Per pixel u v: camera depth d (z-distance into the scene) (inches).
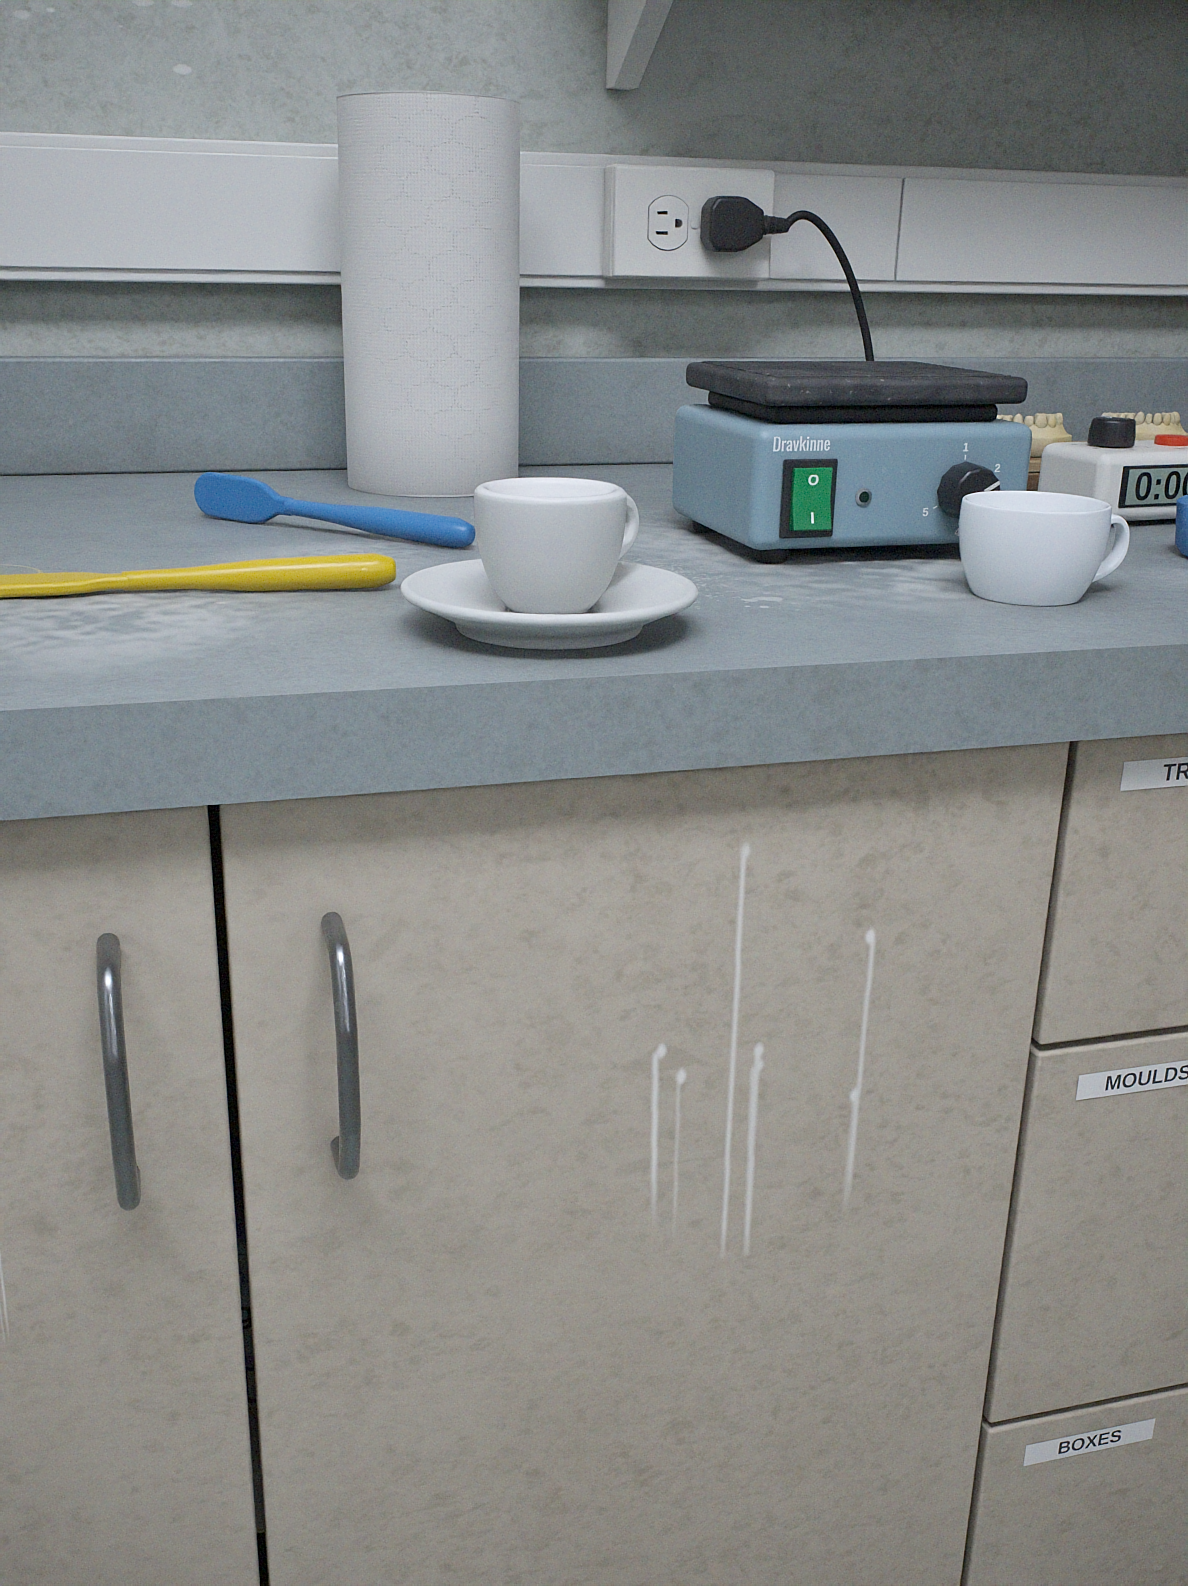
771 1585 29.68
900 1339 28.50
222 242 38.95
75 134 38.31
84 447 40.01
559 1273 25.85
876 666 23.15
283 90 39.27
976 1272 28.47
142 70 38.25
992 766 24.92
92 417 39.83
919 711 23.61
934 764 24.60
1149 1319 30.15
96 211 37.94
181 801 20.89
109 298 39.74
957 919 25.72
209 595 26.62
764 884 24.46
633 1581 28.64
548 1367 26.44
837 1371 28.32
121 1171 21.38
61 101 37.99
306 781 21.28
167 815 21.42
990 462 30.43
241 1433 25.14
